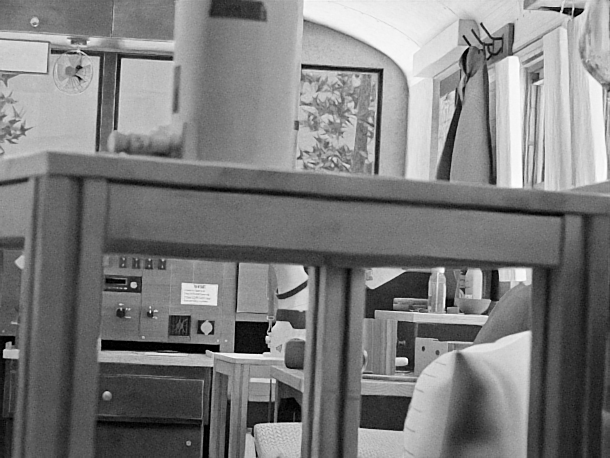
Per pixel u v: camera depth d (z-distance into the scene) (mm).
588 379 1258
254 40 1330
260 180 1154
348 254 1184
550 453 1251
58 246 1096
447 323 4779
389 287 5510
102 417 6137
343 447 1597
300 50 5503
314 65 6962
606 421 1844
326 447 1589
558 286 1254
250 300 6473
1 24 6529
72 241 1107
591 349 1260
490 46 5392
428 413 2087
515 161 4886
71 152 1101
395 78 6976
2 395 6646
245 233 1151
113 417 6141
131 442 6178
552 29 4721
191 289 6463
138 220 1120
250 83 1328
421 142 6617
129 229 1118
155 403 6138
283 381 4333
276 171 1159
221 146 1325
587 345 1260
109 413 6120
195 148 1330
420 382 2118
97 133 6873
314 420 1597
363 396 3959
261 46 1332
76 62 6636
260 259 1567
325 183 1174
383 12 6301
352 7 6419
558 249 1252
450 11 5780
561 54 4358
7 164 1174
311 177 1169
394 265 1482
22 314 1122
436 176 5381
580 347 1264
